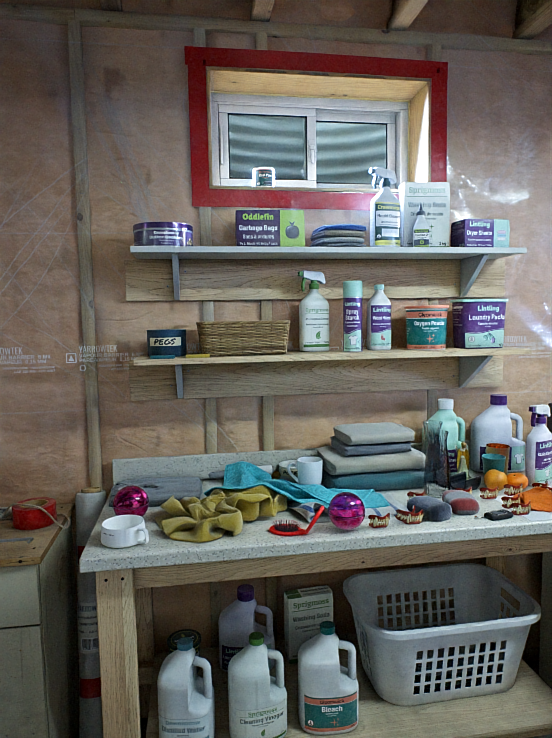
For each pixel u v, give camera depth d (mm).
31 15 1729
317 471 1751
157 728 1589
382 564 1510
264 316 1930
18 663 1465
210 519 1410
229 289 1882
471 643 1645
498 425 1931
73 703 1807
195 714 1467
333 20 1894
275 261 1898
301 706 1569
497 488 1681
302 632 1873
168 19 1794
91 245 1848
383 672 1655
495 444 1921
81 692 1756
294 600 1856
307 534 1429
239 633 1807
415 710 1644
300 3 1858
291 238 1768
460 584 1998
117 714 1391
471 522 1493
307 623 1875
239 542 1385
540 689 1727
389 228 1838
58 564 1668
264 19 1835
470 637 1639
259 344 1720
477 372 1936
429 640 1615
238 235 1751
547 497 1625
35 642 1467
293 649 1871
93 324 1845
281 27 1852
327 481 1791
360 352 1787
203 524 1404
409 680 1637
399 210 1855
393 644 1605
